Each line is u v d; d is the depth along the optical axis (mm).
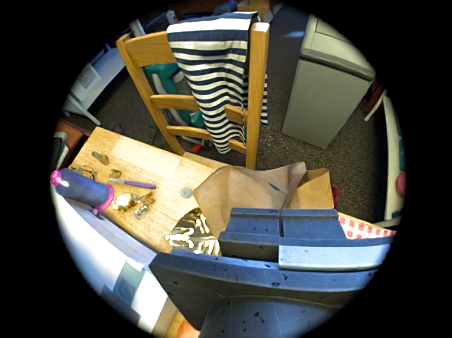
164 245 269
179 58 301
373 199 910
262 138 1202
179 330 179
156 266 56
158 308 156
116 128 1440
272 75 1463
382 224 617
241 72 272
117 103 1678
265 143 1182
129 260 177
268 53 1618
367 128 1106
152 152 350
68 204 230
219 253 246
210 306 57
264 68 270
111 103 1703
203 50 262
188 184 308
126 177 337
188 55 281
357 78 573
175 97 430
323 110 818
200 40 247
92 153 354
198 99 363
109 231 236
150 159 344
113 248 191
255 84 289
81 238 202
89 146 398
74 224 213
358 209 906
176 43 274
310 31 553
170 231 277
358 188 954
